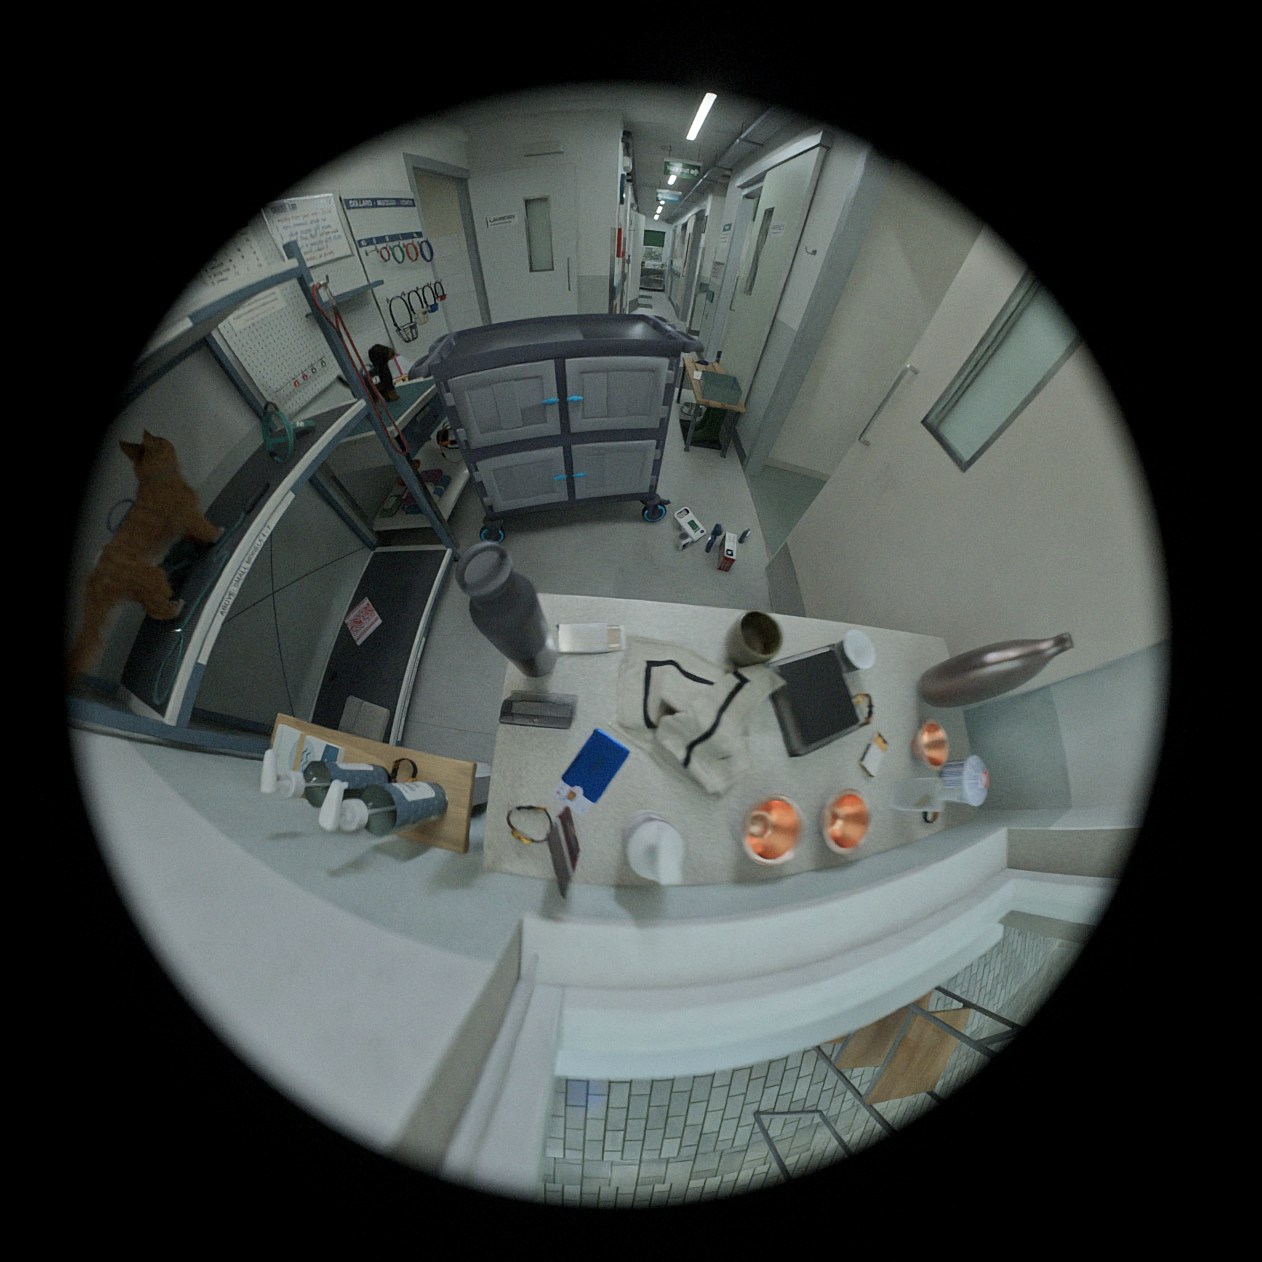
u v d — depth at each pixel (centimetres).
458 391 77.6
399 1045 5.9
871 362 110.2
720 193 151.8
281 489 46.3
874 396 129.6
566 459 118.3
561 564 155.2
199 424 34.0
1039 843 17.1
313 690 108.4
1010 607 34.1
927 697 40.2
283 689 90.3
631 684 43.5
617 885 33.0
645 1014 16.7
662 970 20.9
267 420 42.0
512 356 72.7
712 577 156.5
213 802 18.4
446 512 140.3
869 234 47.3
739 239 142.9
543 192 92.9
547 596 48.9
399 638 122.0
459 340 85.9
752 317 139.9
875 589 78.1
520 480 121.7
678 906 27.4
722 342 298.6
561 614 47.7
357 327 79.1
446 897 23.2
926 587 58.0
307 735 39.2
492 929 19.6
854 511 85.8
